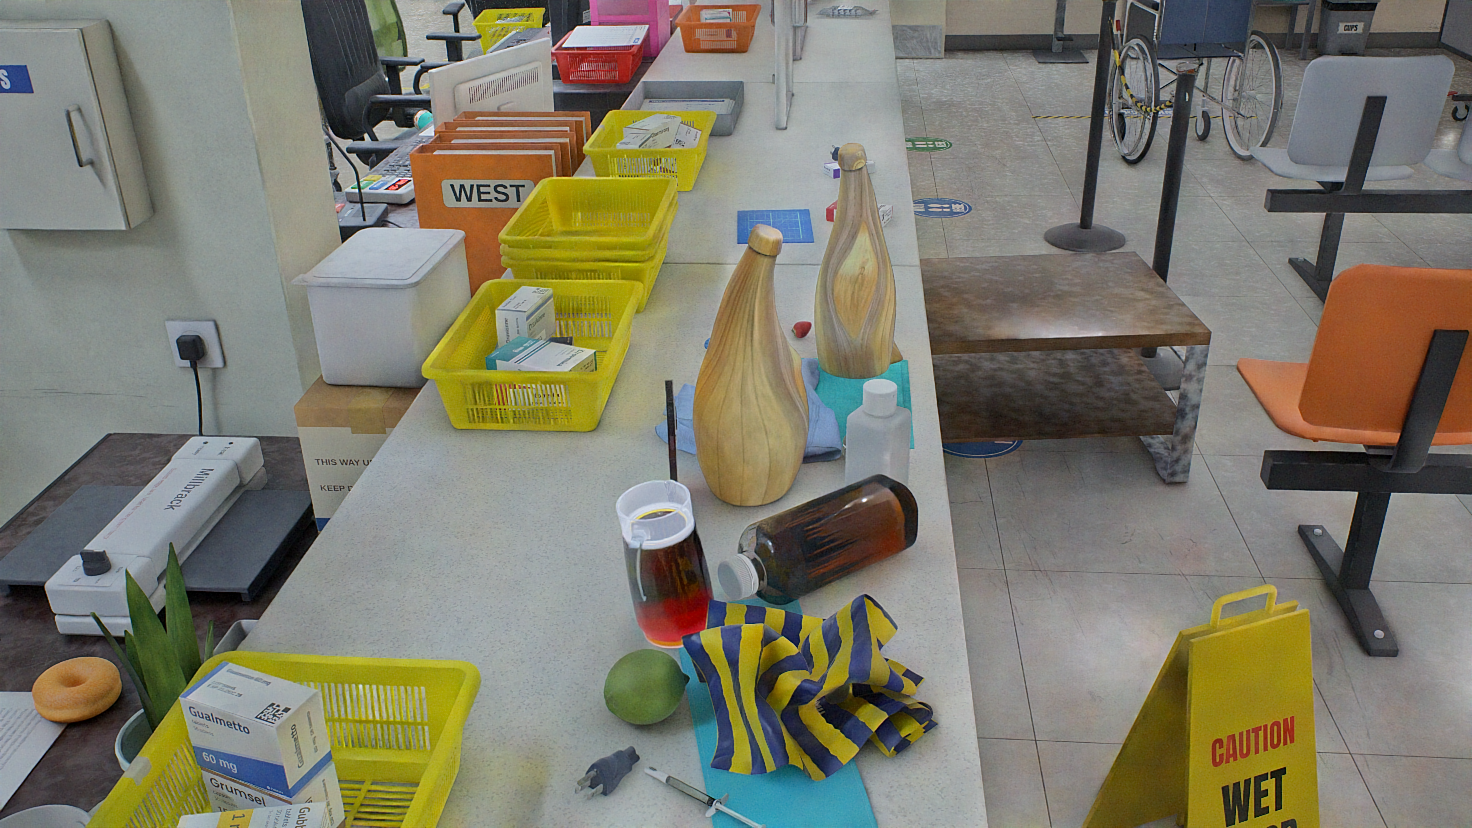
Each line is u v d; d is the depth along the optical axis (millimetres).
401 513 1397
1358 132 4177
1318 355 2503
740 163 2619
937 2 8209
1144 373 3613
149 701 1253
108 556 1634
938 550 1308
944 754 1037
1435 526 3163
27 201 1914
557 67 3664
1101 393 3504
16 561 1718
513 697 1113
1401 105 4126
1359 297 2413
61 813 1120
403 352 1725
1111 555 3078
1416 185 5681
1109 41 4757
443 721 1028
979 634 2809
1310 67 4096
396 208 3219
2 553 1804
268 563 1709
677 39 3857
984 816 976
